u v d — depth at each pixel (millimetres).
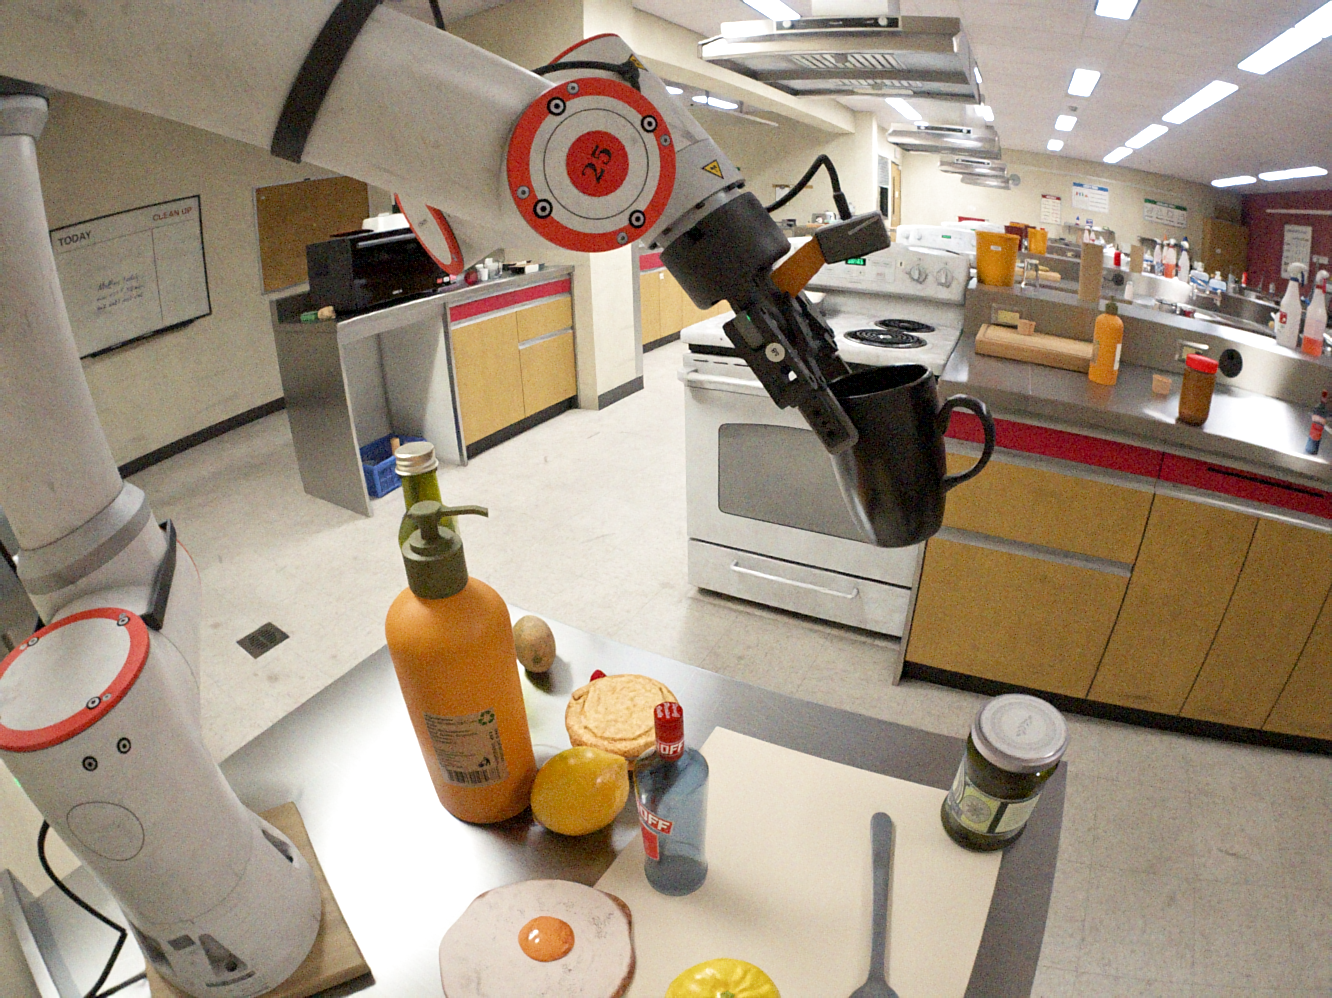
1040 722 355
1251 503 1150
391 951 311
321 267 2695
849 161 8923
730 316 2110
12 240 207
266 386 4466
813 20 1640
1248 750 1312
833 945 322
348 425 2716
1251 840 1040
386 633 367
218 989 231
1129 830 1203
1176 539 1275
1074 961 926
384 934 322
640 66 366
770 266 424
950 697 1762
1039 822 387
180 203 3379
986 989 275
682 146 369
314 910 309
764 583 2136
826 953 317
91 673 214
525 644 555
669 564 2509
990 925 318
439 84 213
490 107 229
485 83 225
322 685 1830
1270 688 1216
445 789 405
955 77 1751
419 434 3514
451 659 355
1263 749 1295
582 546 2644
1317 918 753
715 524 2136
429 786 448
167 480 3396
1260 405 1358
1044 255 4023
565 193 255
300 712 509
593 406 4198
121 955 245
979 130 3739
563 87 236
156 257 3336
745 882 372
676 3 3624
